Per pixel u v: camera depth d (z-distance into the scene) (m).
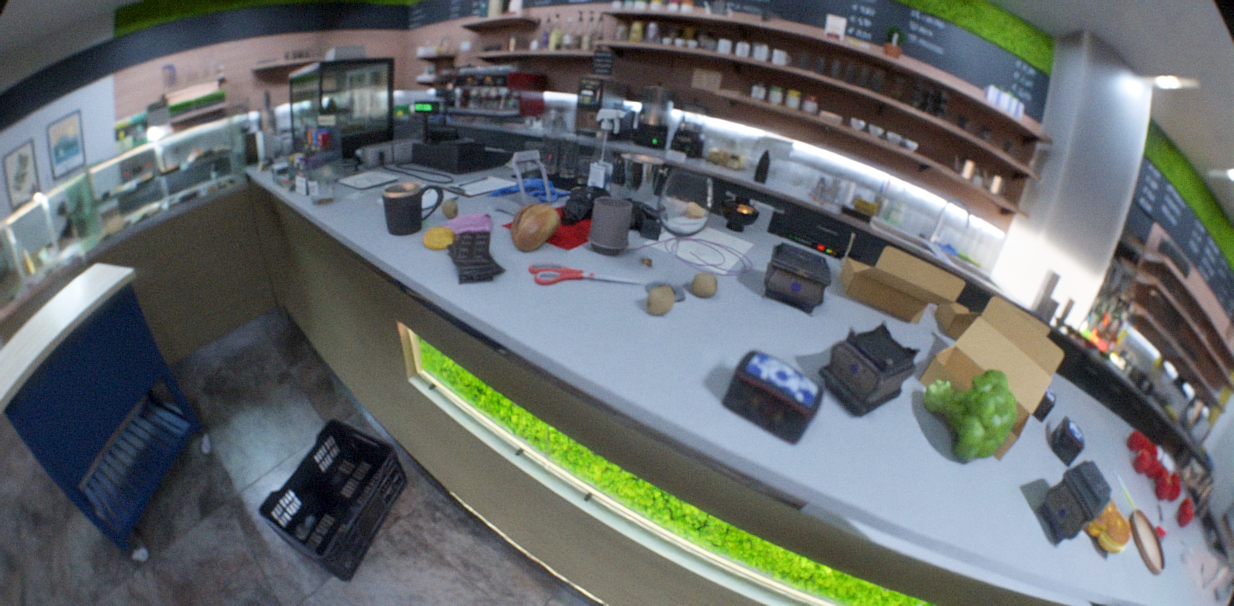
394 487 1.160
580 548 0.983
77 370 0.345
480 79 2.778
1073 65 0.691
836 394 0.505
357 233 0.762
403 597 0.898
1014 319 0.511
